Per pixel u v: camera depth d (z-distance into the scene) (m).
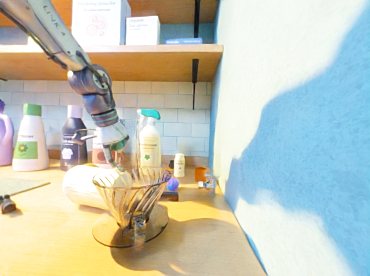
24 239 0.203
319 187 0.105
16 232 0.216
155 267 0.168
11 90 0.806
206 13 0.675
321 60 0.107
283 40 0.153
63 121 0.786
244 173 0.249
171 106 0.744
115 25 0.529
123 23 0.555
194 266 0.171
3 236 0.207
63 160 0.544
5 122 0.580
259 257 0.187
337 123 0.093
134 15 0.701
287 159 0.140
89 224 0.241
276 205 0.155
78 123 0.558
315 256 0.106
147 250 0.191
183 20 0.721
